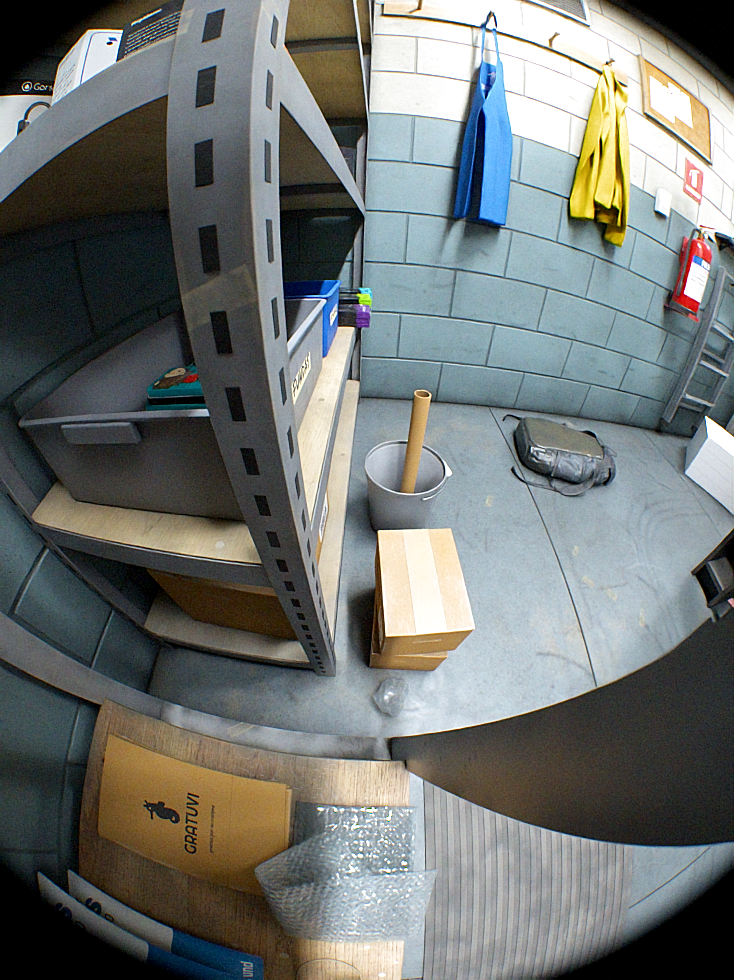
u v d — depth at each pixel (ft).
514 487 3.302
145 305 1.569
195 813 0.662
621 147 1.453
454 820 1.091
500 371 4.231
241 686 1.738
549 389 4.354
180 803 0.680
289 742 1.429
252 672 1.825
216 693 1.672
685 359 3.557
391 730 1.588
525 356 4.031
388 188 2.668
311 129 0.430
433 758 0.638
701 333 3.028
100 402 1.095
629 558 2.538
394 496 2.278
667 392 4.062
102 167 0.393
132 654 1.514
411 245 3.146
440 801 1.203
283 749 1.391
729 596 1.840
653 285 2.907
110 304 1.252
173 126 0.182
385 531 1.850
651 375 3.909
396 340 4.018
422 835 1.032
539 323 3.673
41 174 0.229
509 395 4.487
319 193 1.442
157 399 1.186
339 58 0.852
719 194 1.348
